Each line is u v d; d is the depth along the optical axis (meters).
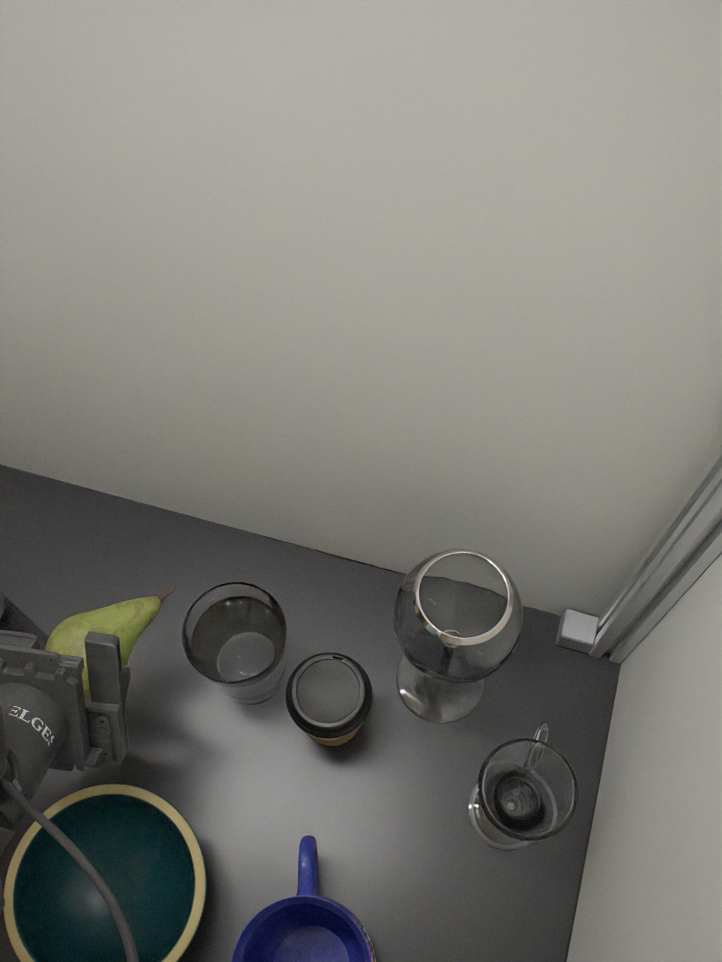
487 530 0.721
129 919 0.722
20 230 0.539
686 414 0.512
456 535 0.746
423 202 0.426
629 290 0.438
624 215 0.397
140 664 0.822
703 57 0.321
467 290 0.472
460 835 0.755
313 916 0.719
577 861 0.745
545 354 0.501
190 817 0.764
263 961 0.705
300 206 0.452
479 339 0.506
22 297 0.608
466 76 0.357
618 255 0.419
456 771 0.778
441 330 0.509
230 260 0.508
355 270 0.484
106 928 0.717
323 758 0.784
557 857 0.746
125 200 0.487
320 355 0.567
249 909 0.733
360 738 0.791
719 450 0.525
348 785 0.774
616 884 0.623
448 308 0.490
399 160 0.407
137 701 0.808
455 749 0.786
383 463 0.671
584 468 0.595
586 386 0.516
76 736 0.591
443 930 0.724
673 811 0.537
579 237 0.417
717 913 0.421
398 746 0.788
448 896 0.735
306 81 0.382
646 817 0.593
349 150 0.410
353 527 0.793
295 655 0.824
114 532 0.879
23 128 0.458
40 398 0.744
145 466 0.807
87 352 0.651
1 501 0.895
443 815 0.762
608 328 0.467
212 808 0.767
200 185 0.459
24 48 0.410
